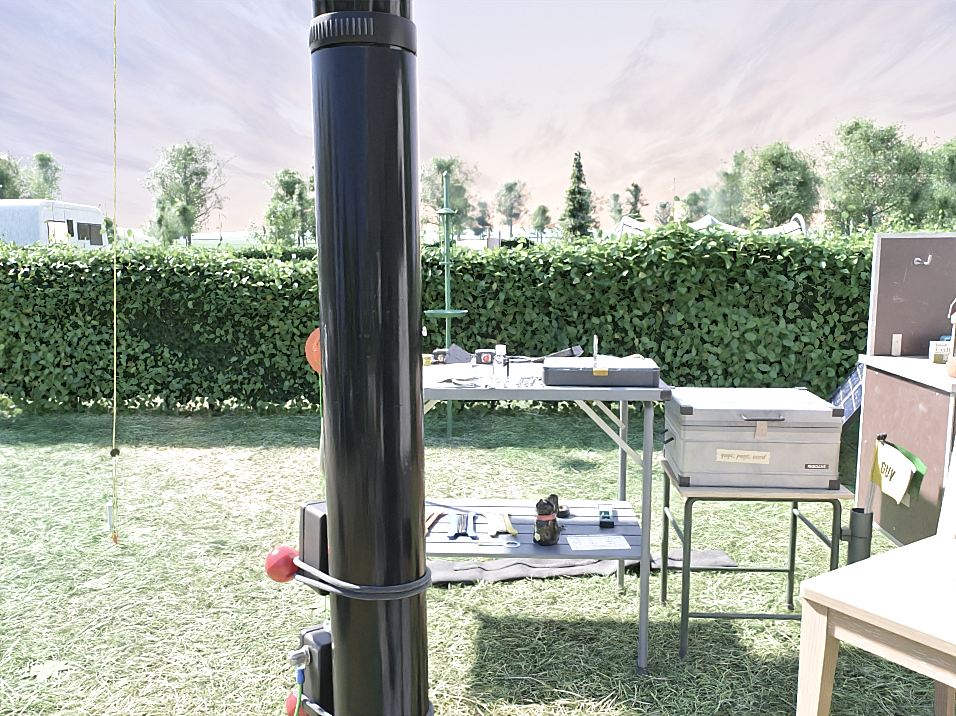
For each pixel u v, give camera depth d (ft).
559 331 15.125
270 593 7.918
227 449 13.790
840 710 5.885
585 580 8.124
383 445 1.617
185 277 15.411
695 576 8.317
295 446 13.960
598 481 11.655
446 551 6.443
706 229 15.014
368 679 1.687
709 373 14.989
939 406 5.967
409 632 1.702
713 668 6.463
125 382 15.748
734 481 6.421
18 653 6.730
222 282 15.521
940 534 5.253
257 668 6.494
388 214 1.559
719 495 6.303
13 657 6.618
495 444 13.781
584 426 14.905
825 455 6.316
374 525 1.637
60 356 15.717
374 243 1.556
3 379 15.976
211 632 7.154
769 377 14.844
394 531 1.651
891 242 7.064
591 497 10.915
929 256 6.839
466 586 8.091
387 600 1.665
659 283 14.723
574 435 14.377
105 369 15.954
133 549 9.055
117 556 8.778
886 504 6.838
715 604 7.515
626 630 7.135
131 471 12.510
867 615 4.192
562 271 14.778
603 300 14.860
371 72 1.511
